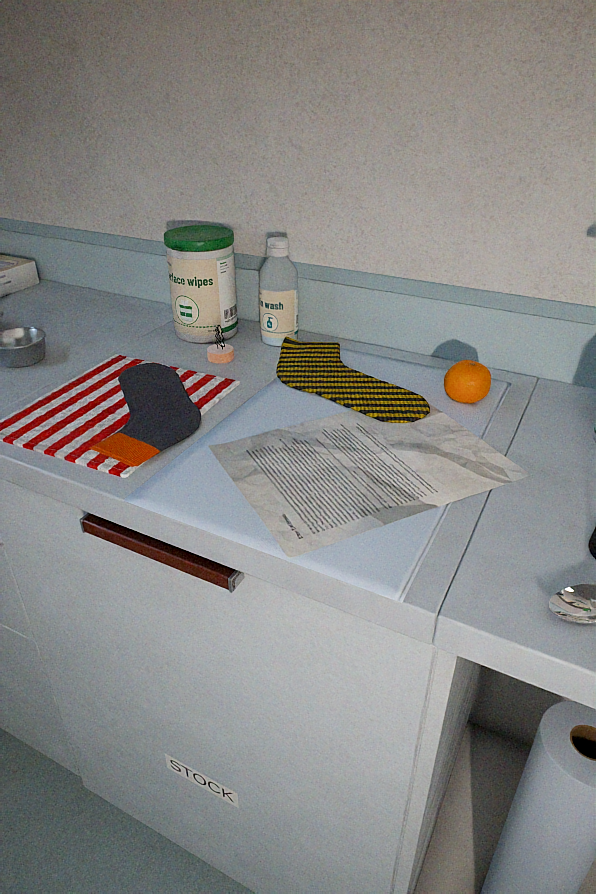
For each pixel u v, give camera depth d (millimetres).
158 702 855
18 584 884
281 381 853
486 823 1103
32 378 866
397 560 553
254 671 704
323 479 656
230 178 955
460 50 735
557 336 839
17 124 1100
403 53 764
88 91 1000
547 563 552
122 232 1106
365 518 601
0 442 722
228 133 922
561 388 846
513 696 1181
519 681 1156
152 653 796
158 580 707
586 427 756
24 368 894
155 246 1081
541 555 561
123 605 772
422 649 557
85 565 769
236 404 803
